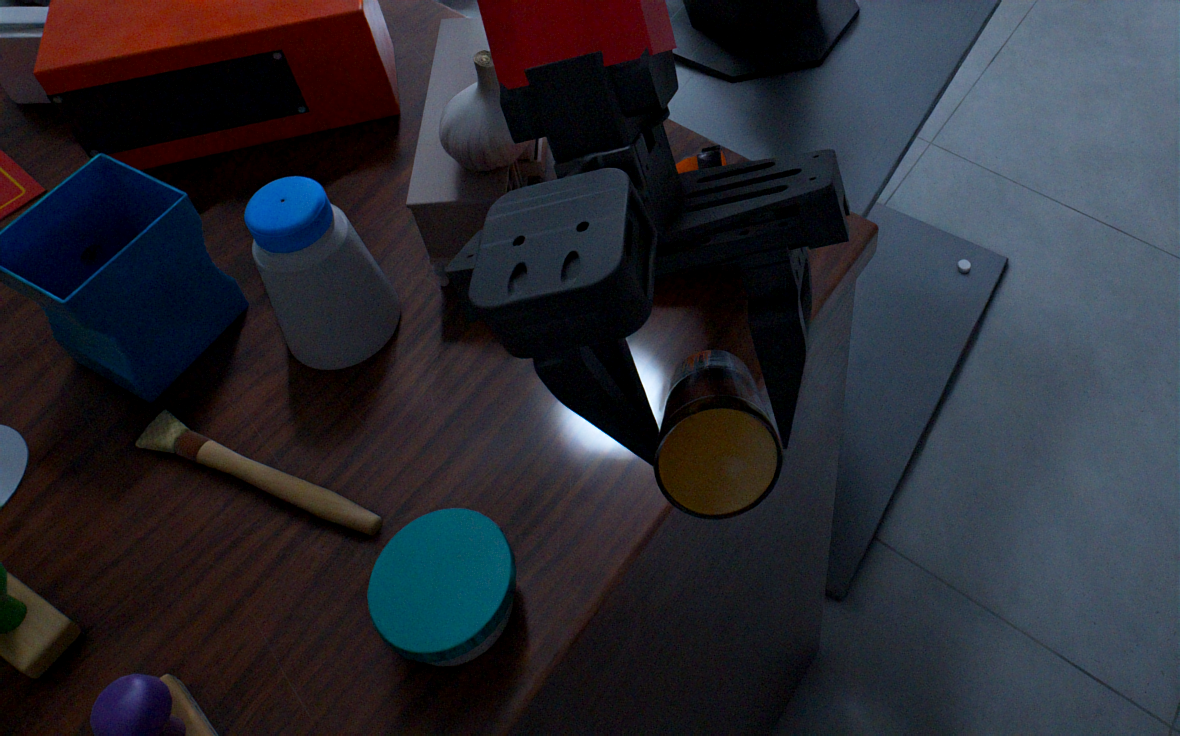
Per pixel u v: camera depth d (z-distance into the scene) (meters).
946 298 1.485
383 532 0.518
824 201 0.380
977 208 1.614
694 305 0.611
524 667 0.476
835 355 0.699
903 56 1.005
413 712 0.463
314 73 0.667
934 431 1.357
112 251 0.582
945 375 1.400
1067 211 1.611
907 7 1.056
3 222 0.649
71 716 0.461
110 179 0.567
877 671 1.159
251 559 0.508
